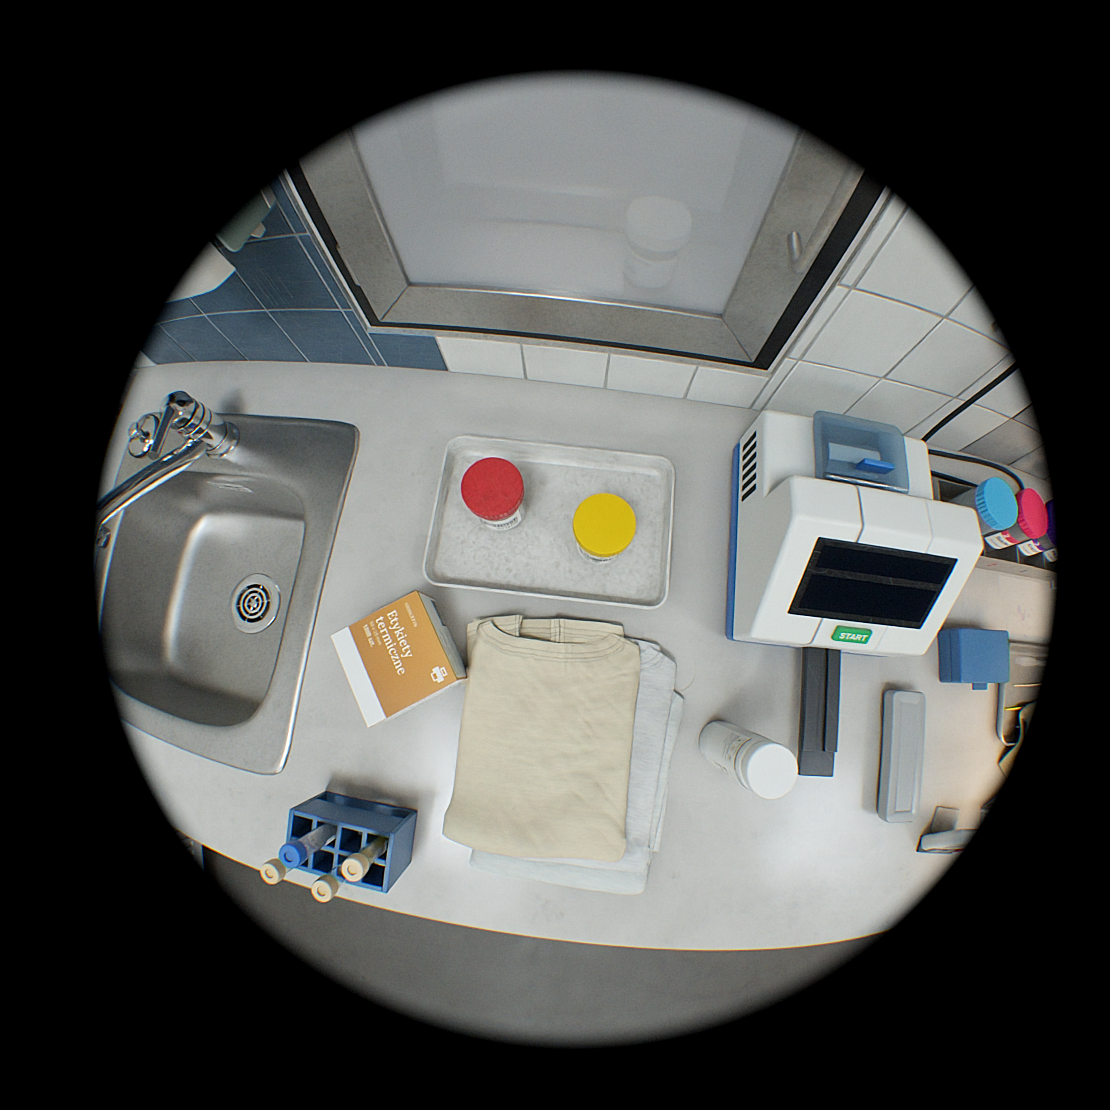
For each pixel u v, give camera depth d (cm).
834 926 38.3
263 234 32.1
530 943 112.9
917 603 34.7
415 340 46.6
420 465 49.2
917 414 45.9
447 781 41.6
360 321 44.2
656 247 35.7
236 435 49.0
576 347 45.6
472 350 47.5
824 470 39.9
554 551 47.0
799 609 36.0
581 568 46.6
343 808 37.5
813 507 32.4
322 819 34.6
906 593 34.4
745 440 44.9
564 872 38.5
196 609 58.3
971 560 32.6
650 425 50.8
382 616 39.6
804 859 40.1
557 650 42.2
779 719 43.4
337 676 43.7
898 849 40.1
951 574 33.4
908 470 39.3
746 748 32.4
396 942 111.6
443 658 38.9
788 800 41.5
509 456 49.3
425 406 51.0
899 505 32.8
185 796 39.9
